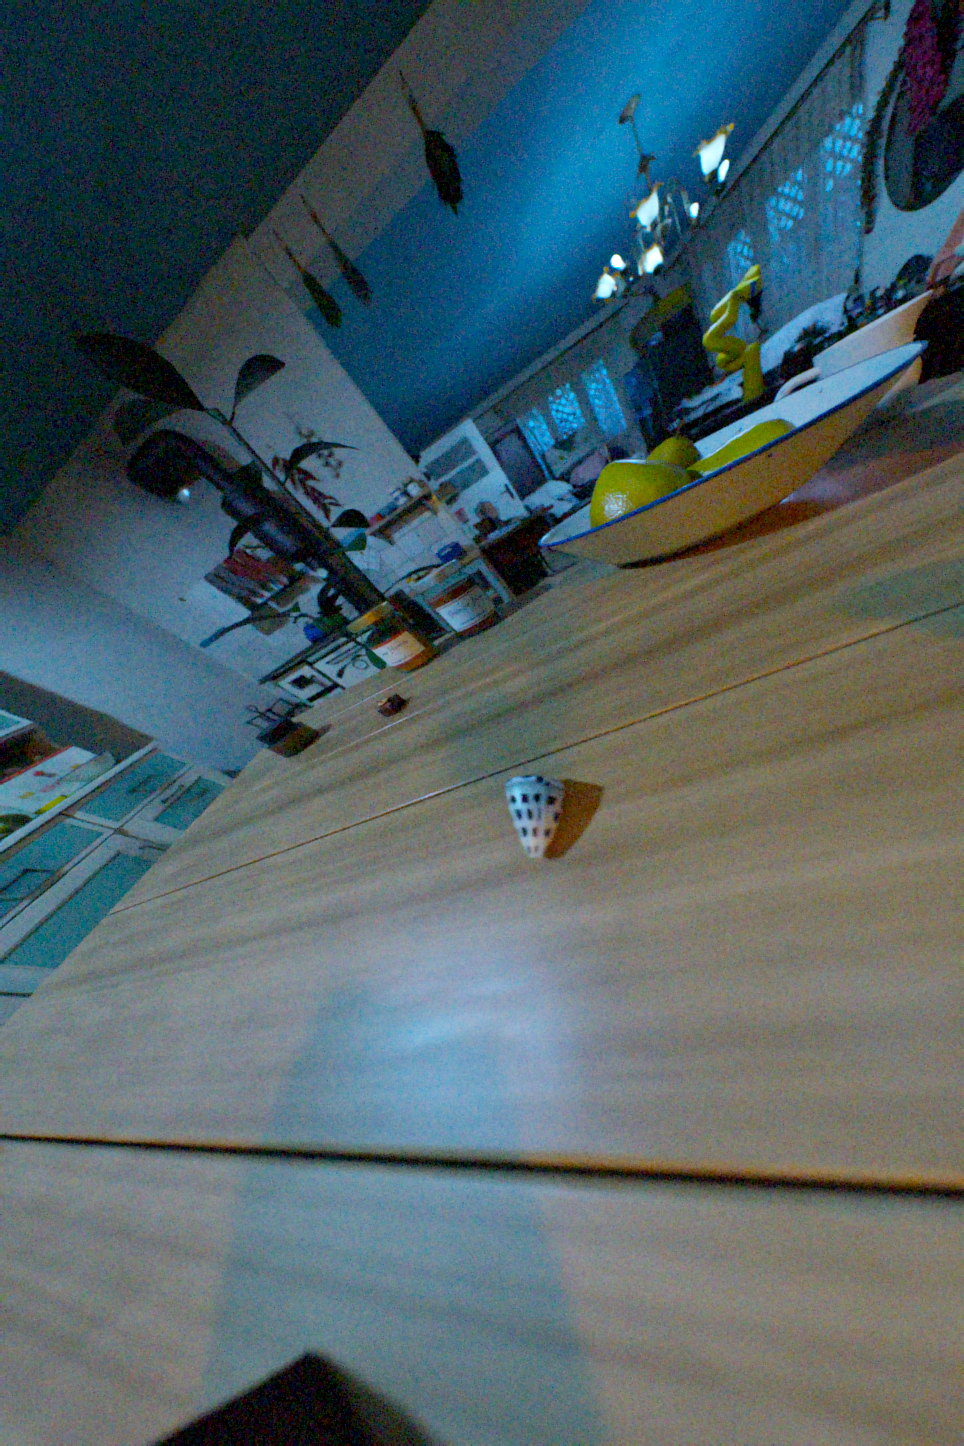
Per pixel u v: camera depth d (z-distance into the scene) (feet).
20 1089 0.568
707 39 5.248
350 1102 0.308
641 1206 0.194
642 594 0.883
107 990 0.677
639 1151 0.209
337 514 6.195
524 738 0.632
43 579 6.228
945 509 0.539
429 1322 0.199
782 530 0.767
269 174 3.674
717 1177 0.199
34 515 5.973
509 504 13.355
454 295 7.225
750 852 0.304
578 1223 0.200
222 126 3.166
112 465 5.554
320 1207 0.262
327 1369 0.204
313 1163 0.288
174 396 1.665
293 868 0.685
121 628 6.832
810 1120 0.188
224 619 6.491
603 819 0.408
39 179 2.842
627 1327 0.169
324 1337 0.213
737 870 0.298
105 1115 0.436
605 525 0.793
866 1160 0.172
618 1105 0.227
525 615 1.290
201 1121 0.365
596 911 0.330
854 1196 0.168
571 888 0.361
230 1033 0.438
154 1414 0.224
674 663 0.580
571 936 0.324
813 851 0.281
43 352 3.938
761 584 0.637
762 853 0.299
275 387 5.001
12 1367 0.281
